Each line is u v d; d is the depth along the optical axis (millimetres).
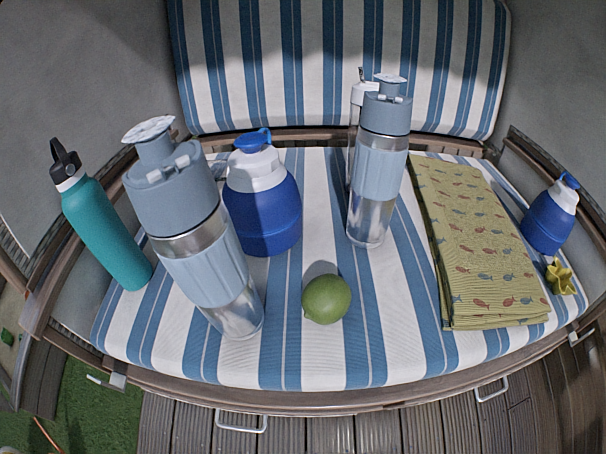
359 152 288
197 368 254
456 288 303
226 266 185
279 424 554
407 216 451
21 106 109
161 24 395
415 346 269
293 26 455
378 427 530
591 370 364
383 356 265
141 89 412
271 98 598
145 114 453
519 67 403
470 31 398
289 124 678
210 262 170
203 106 600
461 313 273
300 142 1288
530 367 545
